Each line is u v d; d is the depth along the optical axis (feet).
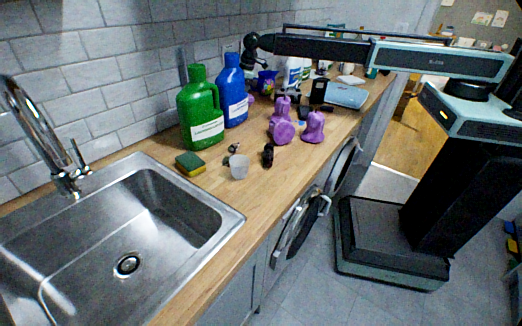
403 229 4.489
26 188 2.108
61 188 2.009
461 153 3.343
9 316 1.328
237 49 3.652
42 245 1.943
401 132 9.453
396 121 10.243
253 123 3.363
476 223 3.473
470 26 15.216
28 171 2.070
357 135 5.528
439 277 4.008
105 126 2.474
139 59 2.484
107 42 2.177
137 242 2.387
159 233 2.484
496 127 2.367
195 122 2.517
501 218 5.931
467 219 3.460
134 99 2.619
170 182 2.340
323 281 4.522
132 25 2.299
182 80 3.046
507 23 14.030
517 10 13.299
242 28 3.553
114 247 2.330
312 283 4.485
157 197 2.690
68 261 2.172
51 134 1.306
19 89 1.231
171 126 3.215
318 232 5.438
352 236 4.331
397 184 6.882
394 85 5.890
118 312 1.870
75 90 2.122
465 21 15.244
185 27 2.772
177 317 1.383
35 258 1.931
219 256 1.710
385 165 7.614
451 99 2.694
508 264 4.899
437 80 15.371
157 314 1.391
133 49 2.393
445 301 4.279
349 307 4.158
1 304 1.373
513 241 5.217
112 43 2.214
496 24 14.395
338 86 4.395
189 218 2.448
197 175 2.420
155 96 2.820
